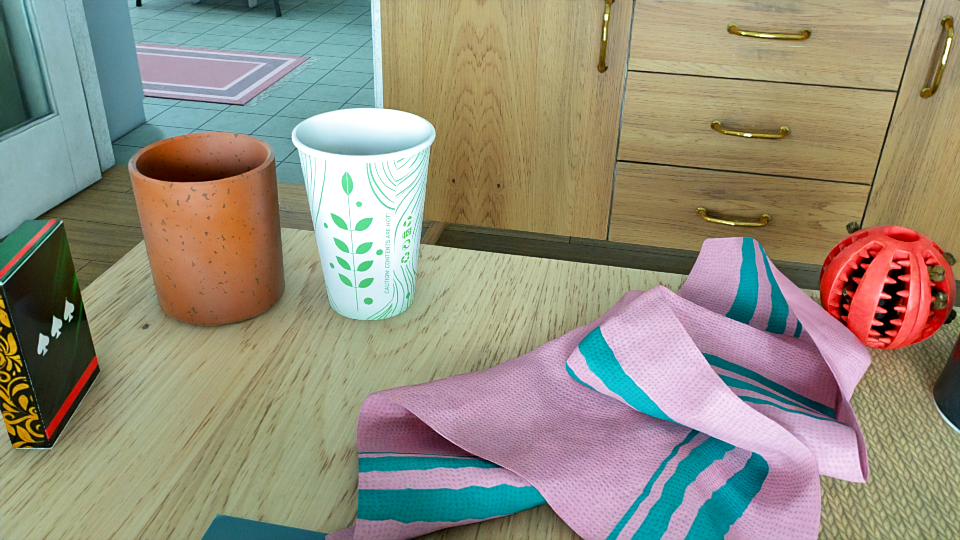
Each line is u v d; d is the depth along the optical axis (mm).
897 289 492
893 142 1571
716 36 1543
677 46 1566
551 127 1692
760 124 1605
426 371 457
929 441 410
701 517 346
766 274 497
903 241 465
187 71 3454
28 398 381
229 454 396
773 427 363
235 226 461
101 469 385
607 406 429
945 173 1580
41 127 2220
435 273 551
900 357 472
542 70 1639
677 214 1728
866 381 452
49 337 392
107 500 369
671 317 410
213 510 365
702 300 523
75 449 397
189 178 512
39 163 2232
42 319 385
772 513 363
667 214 1733
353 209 454
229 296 479
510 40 1624
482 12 1608
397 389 407
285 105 3125
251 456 395
